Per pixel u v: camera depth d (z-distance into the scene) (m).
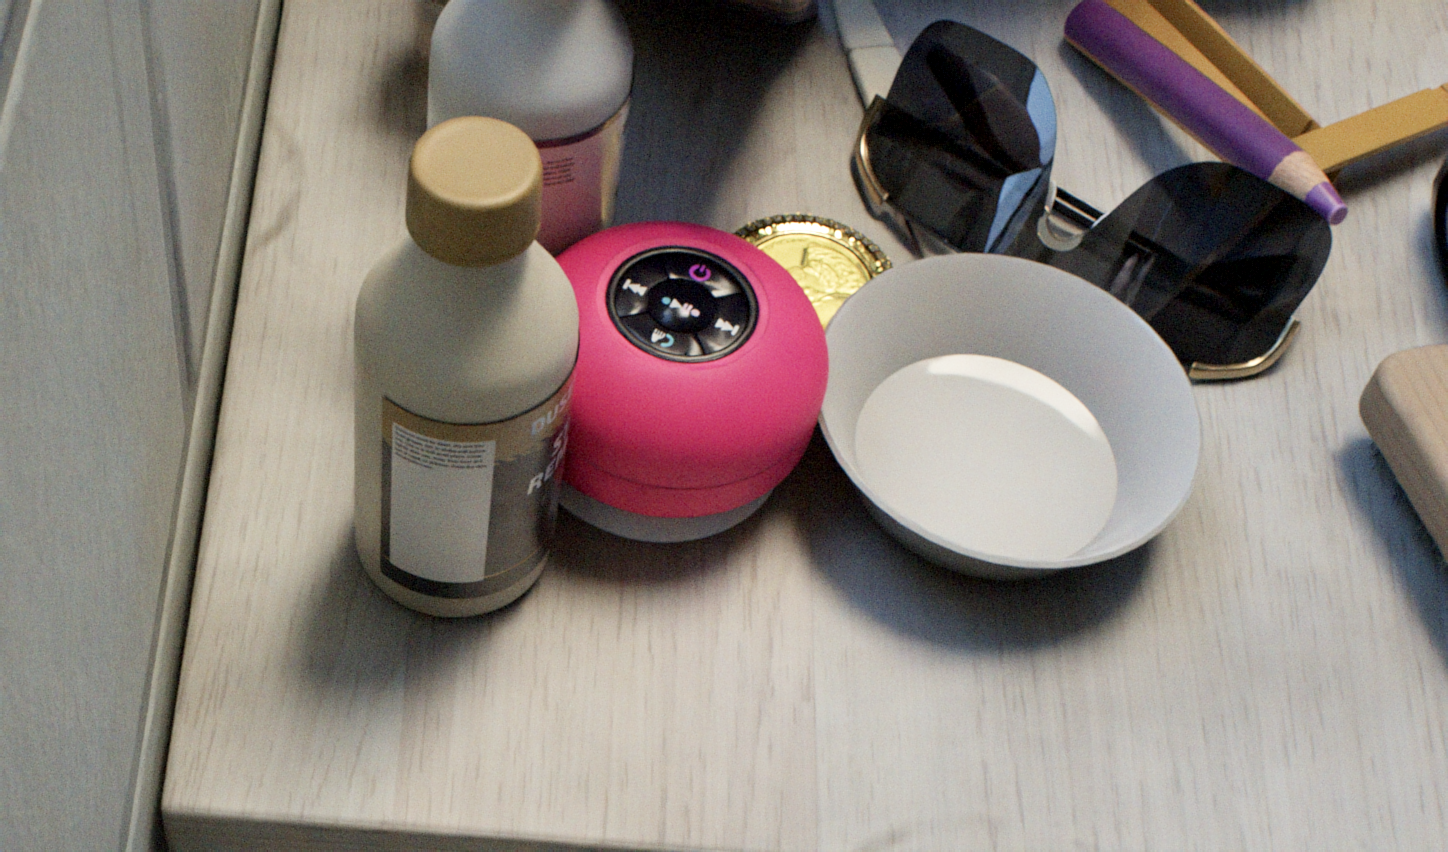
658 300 0.536
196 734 0.544
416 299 0.467
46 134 0.351
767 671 0.548
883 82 0.643
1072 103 0.644
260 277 0.616
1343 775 0.529
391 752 0.540
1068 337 0.577
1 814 0.362
